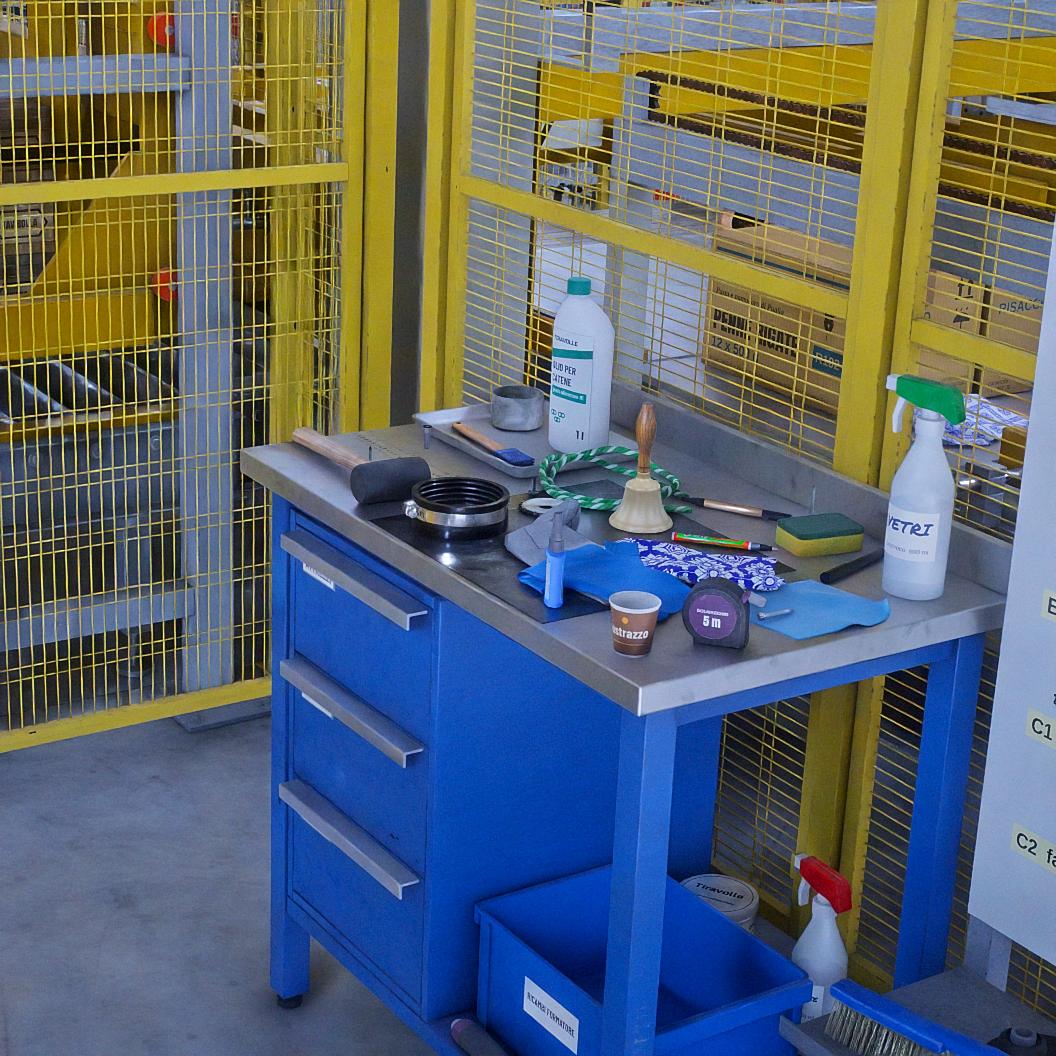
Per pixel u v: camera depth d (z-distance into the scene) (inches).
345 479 113.42
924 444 98.32
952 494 98.80
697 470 117.52
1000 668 99.88
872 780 117.36
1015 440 127.41
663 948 116.49
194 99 152.20
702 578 99.72
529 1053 109.33
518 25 134.88
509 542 103.48
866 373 111.10
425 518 105.23
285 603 119.11
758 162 132.05
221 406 160.84
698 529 108.07
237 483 179.18
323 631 116.06
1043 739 98.23
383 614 107.56
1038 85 183.11
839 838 119.59
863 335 110.86
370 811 114.62
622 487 113.98
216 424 161.07
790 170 129.68
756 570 102.42
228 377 160.43
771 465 113.98
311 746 119.44
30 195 132.58
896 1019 96.09
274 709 122.39
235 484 176.09
